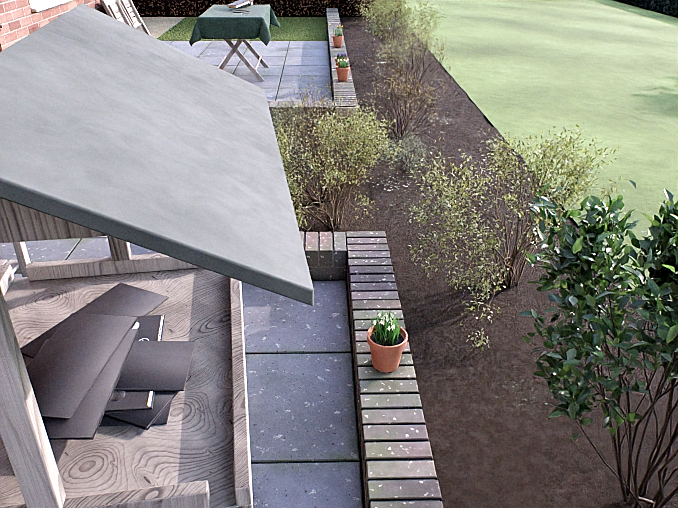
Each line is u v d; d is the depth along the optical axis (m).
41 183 0.317
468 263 3.109
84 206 0.318
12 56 0.454
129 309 0.749
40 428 0.440
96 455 0.551
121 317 0.705
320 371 2.505
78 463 0.543
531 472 2.053
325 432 2.207
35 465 0.444
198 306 0.765
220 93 0.665
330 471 2.051
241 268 0.350
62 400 0.582
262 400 2.353
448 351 2.631
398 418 2.030
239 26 6.527
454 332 2.756
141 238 0.330
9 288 0.800
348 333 2.735
